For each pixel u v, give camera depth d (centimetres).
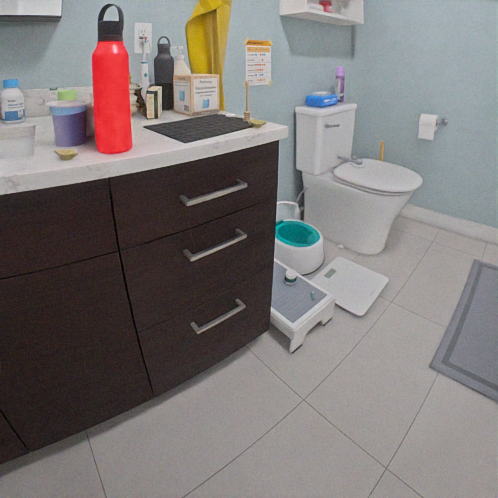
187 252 58.1
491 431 36.7
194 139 61.0
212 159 62.7
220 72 116.5
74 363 42.1
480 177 128.9
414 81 162.2
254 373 70.8
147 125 73.4
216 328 66.4
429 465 34.2
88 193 46.1
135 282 51.7
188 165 59.0
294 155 165.0
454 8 138.8
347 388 61.7
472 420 41.3
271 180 75.0
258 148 71.2
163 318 56.0
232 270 68.5
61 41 87.1
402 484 31.7
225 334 68.7
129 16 101.7
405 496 29.1
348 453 41.9
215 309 65.7
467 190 134.5
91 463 37.7
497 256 107.4
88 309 45.1
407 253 127.6
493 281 91.3
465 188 135.5
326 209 149.2
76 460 37.5
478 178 129.8
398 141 171.7
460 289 93.7
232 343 70.8
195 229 60.8
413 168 163.0
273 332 88.6
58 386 39.2
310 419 53.2
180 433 49.5
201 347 63.4
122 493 32.3
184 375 60.1
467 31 134.0
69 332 42.2
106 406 45.5
